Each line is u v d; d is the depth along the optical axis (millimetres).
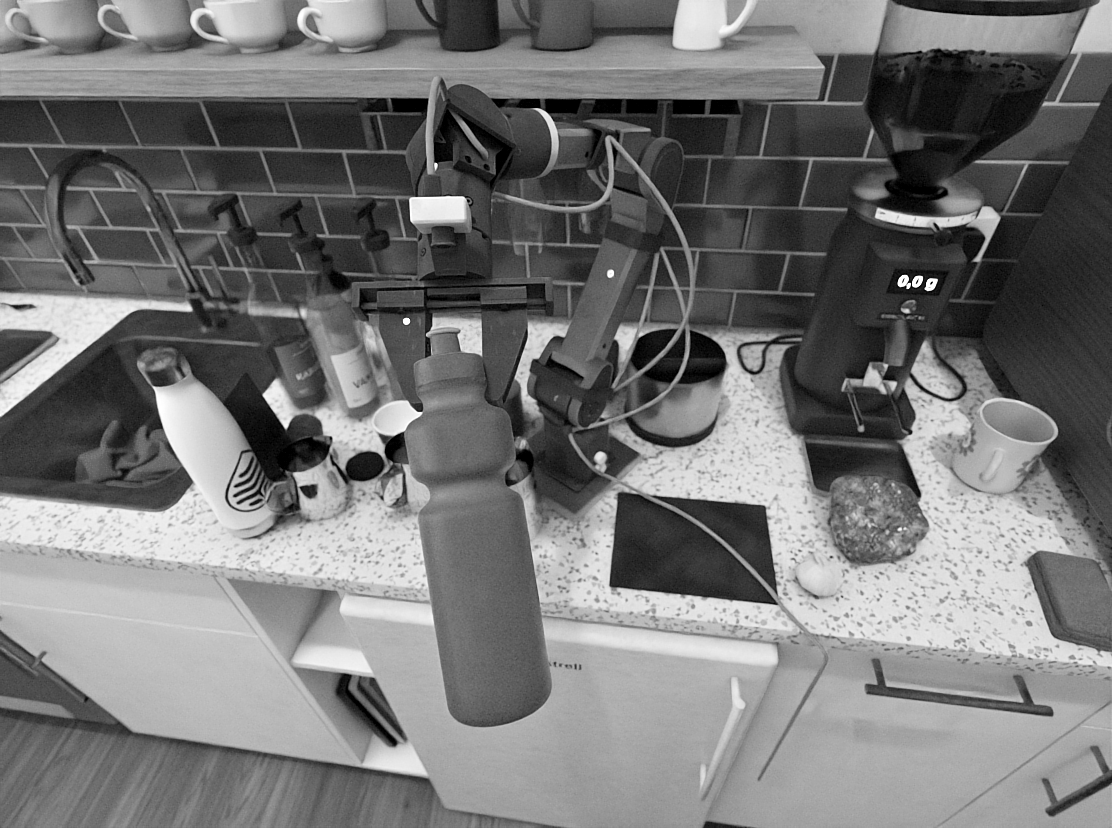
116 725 1518
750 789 1082
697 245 1025
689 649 708
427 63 704
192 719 1279
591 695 819
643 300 1112
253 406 782
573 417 741
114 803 1387
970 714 785
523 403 983
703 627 697
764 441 899
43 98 1019
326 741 1248
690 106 707
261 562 766
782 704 842
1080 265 773
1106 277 728
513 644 380
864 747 897
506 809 1253
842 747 908
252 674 1054
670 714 823
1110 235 727
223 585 843
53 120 1041
